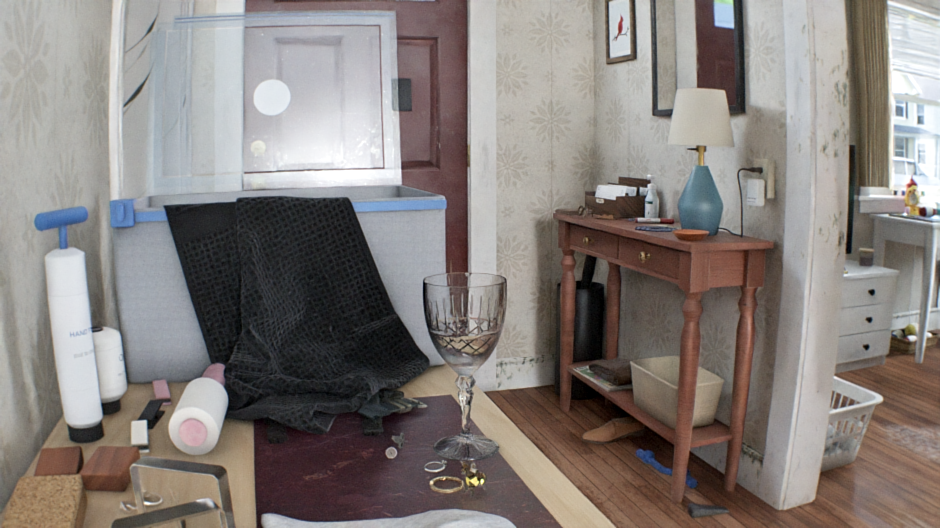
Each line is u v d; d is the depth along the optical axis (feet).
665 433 7.245
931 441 7.909
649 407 7.738
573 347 10.177
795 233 6.426
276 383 2.775
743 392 7.006
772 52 6.584
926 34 12.296
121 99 3.978
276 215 2.970
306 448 2.365
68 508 1.620
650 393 7.676
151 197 3.792
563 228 9.399
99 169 3.714
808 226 6.239
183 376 2.999
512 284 10.629
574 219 8.907
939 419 8.595
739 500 6.990
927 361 11.279
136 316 2.905
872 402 7.356
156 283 2.912
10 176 2.213
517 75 10.183
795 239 6.431
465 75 9.979
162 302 2.930
